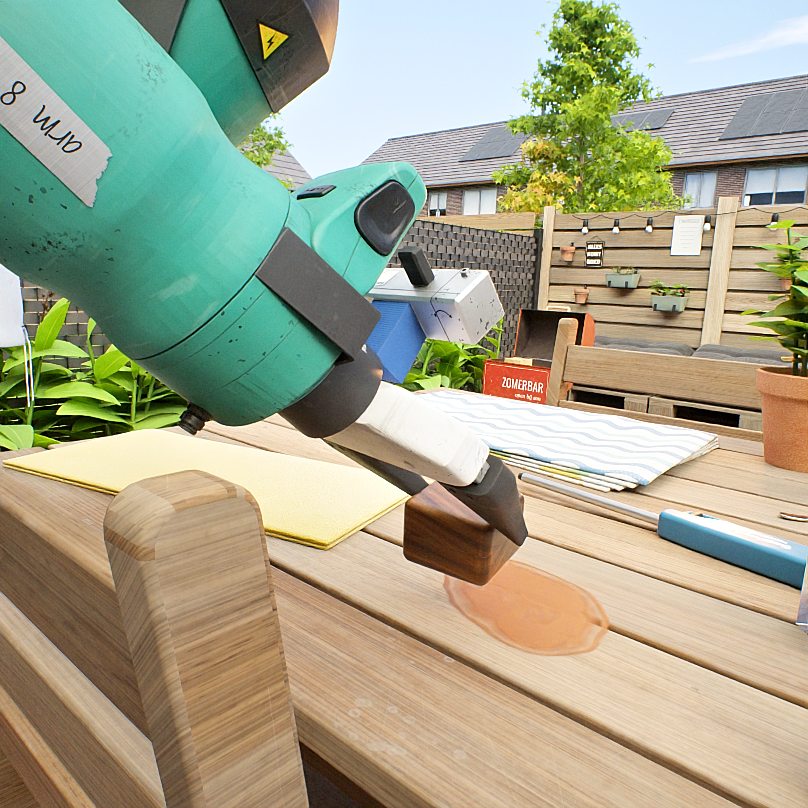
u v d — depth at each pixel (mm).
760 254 4273
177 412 2739
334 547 479
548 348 4430
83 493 573
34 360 2427
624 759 275
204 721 175
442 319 294
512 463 715
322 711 297
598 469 662
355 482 621
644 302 4816
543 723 295
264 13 250
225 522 170
